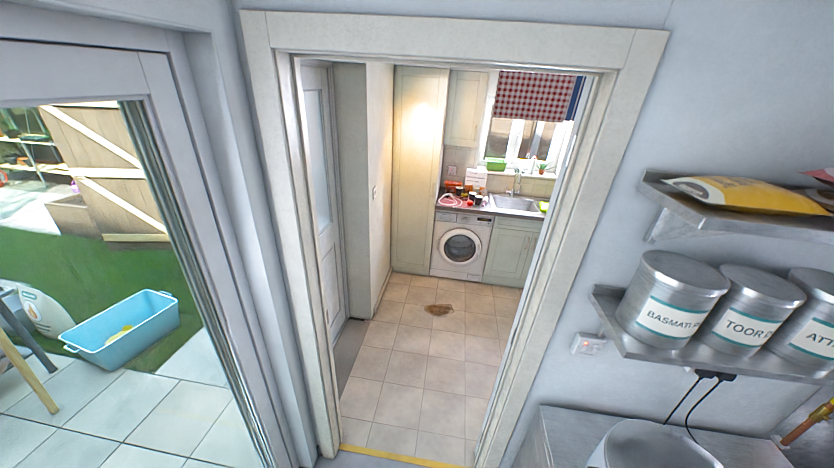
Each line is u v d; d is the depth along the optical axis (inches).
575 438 43.11
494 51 26.39
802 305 27.58
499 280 130.57
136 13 20.18
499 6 25.26
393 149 107.88
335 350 95.42
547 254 38.42
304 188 38.76
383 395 82.88
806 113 25.55
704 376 38.63
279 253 41.83
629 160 29.54
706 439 43.87
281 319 44.95
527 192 130.80
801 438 44.64
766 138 26.90
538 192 130.10
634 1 23.82
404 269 135.08
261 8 27.82
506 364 52.12
